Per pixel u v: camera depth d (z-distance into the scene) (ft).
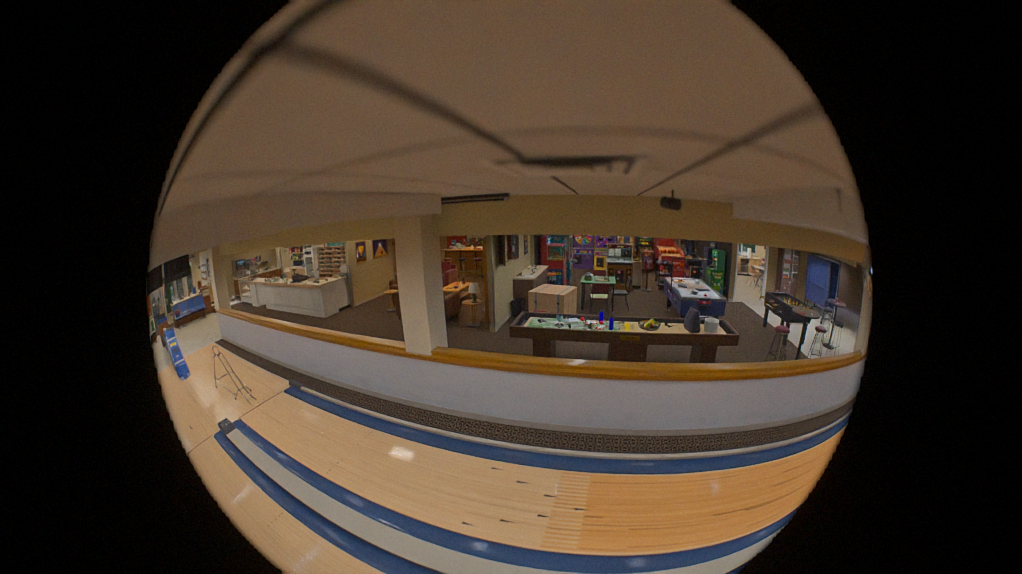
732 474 7.665
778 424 9.133
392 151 2.541
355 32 0.637
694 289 22.940
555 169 3.880
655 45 0.772
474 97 1.438
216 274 18.654
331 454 9.831
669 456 9.362
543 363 11.431
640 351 15.207
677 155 2.714
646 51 0.834
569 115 1.776
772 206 4.482
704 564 4.345
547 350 16.631
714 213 9.374
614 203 10.356
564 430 11.858
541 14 0.674
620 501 7.916
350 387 14.790
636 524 6.856
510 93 1.402
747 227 9.064
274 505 6.334
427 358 12.778
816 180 2.050
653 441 10.544
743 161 2.373
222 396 11.763
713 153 2.340
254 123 1.054
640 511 7.333
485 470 9.835
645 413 10.795
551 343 16.909
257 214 3.422
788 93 0.687
